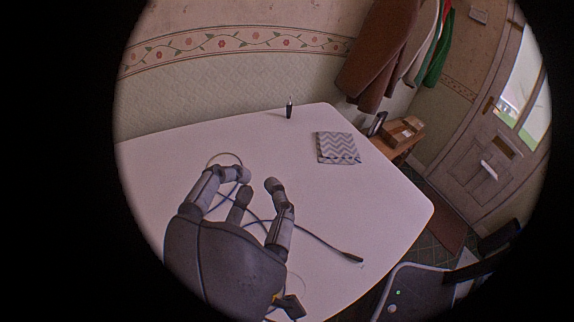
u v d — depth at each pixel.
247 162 0.318
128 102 0.160
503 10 0.410
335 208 0.285
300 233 0.225
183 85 0.300
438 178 1.257
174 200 0.168
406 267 0.483
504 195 0.635
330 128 0.507
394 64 0.563
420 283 0.389
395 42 0.479
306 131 0.465
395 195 0.338
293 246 0.201
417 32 0.671
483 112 0.841
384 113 0.915
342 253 0.204
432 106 1.237
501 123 0.701
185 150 0.270
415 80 0.823
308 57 0.523
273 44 0.419
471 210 0.919
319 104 0.621
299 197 0.287
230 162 0.301
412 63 0.781
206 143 0.315
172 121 0.319
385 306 0.303
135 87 0.169
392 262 0.196
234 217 0.123
